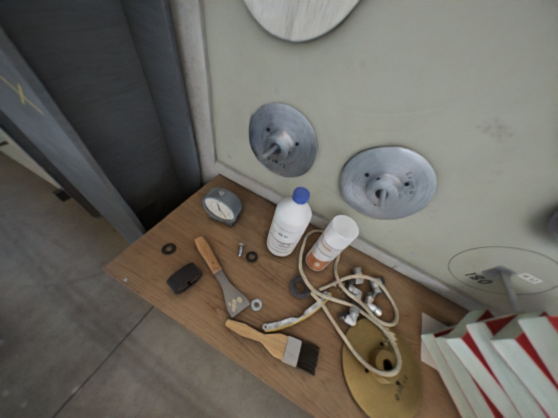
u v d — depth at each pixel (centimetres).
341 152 41.4
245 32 34.6
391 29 26.3
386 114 33.1
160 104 57.5
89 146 49.5
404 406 42.7
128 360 105.5
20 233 130.7
